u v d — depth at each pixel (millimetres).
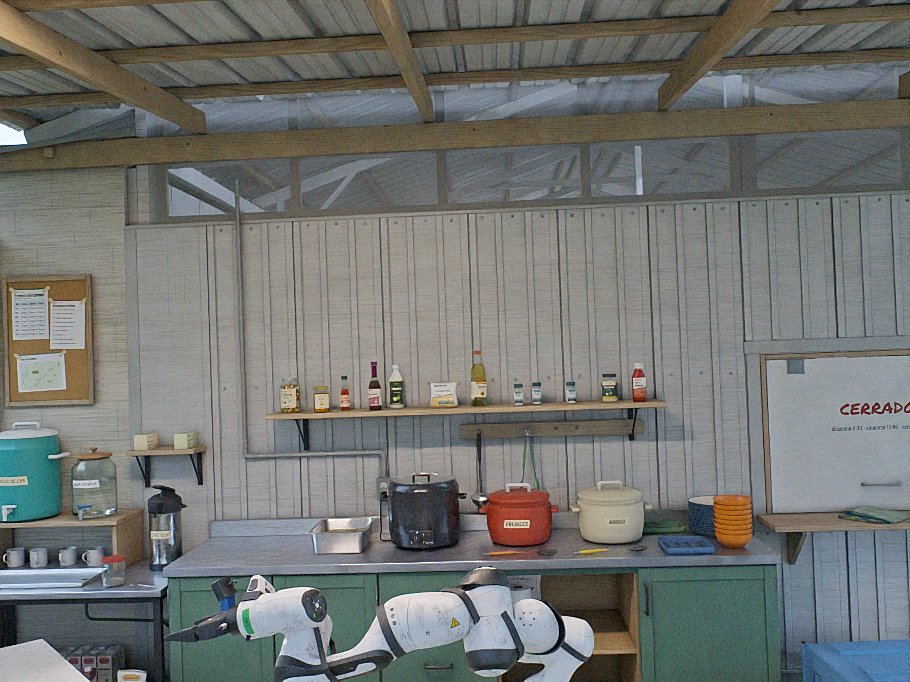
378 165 7140
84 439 4290
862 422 4070
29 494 3992
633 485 4132
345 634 3587
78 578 3879
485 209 4189
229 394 4252
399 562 3567
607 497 3726
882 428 4065
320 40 3194
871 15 3083
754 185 4130
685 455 4114
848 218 4094
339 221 4234
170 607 3626
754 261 4116
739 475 4104
